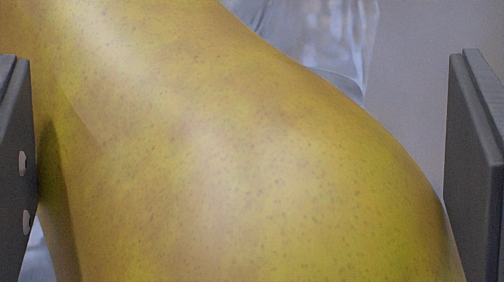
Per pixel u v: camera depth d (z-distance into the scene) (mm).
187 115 176
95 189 179
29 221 178
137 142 178
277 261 164
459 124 177
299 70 186
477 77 175
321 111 178
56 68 188
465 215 172
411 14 472
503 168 156
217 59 182
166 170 173
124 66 184
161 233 170
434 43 470
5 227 164
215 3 195
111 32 187
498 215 158
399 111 464
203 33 186
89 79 185
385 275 168
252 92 177
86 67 186
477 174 163
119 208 175
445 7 473
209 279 165
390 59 468
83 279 178
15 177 172
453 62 182
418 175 185
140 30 186
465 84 175
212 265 165
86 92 184
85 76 185
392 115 463
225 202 168
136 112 180
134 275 170
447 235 183
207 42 185
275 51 189
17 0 194
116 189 177
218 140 173
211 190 169
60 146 185
